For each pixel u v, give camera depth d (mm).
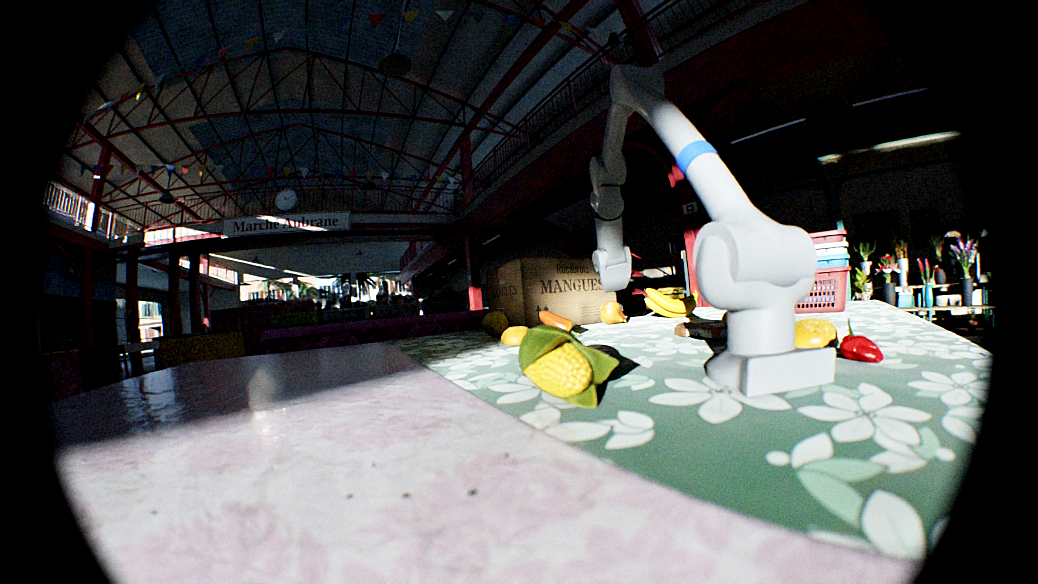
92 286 2902
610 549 74
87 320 2699
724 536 65
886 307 383
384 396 284
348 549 76
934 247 1080
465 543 84
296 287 16988
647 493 101
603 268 691
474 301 9106
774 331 176
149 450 101
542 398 243
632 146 3735
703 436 133
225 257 14134
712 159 232
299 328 1977
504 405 234
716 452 114
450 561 75
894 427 65
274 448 150
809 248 170
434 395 282
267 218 6579
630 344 459
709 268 198
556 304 868
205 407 214
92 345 2846
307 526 84
